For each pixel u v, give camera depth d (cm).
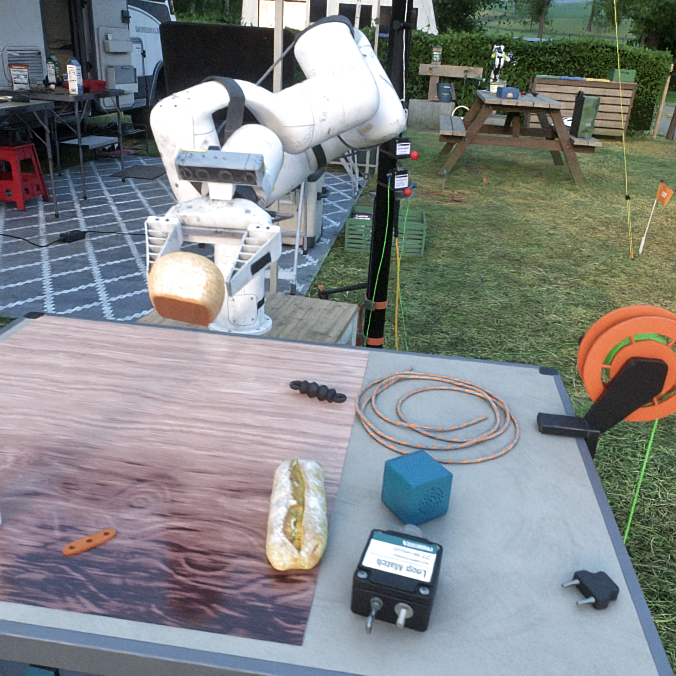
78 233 375.5
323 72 91.8
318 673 44.3
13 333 90.1
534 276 368.3
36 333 90.3
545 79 993.3
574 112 642.9
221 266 123.4
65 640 45.4
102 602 48.6
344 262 365.7
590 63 1037.0
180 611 48.3
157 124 78.8
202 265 56.9
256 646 46.0
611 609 51.1
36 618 47.1
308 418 74.2
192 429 70.7
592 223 497.7
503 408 78.8
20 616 47.1
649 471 197.1
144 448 66.9
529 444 72.2
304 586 51.2
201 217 70.0
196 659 44.7
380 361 89.0
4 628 46.1
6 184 425.0
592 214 526.0
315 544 52.8
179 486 61.6
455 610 50.0
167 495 60.3
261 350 89.7
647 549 166.1
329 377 83.6
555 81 992.6
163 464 64.6
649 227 497.1
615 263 401.9
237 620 47.8
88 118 876.7
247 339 92.7
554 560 55.7
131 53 655.7
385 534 52.1
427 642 47.2
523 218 499.5
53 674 88.8
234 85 81.3
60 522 56.2
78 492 59.9
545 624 49.3
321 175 396.6
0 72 463.6
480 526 59.1
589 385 74.9
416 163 703.8
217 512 58.6
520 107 624.0
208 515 58.1
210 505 59.4
